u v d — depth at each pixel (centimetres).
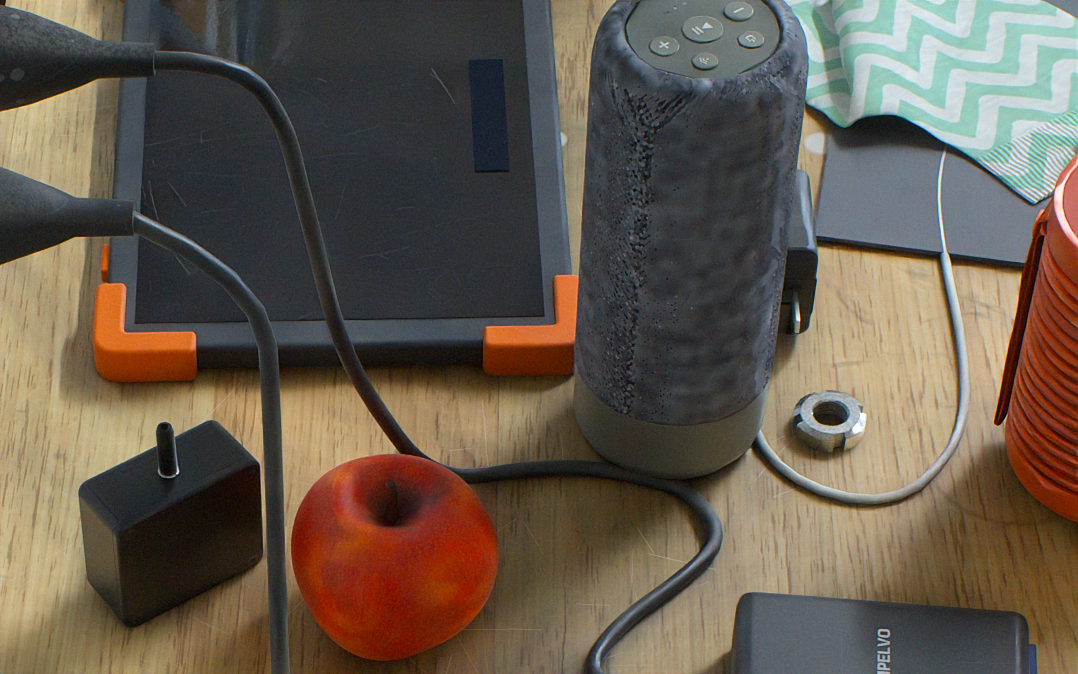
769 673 108.1
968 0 134.4
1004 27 133.3
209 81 132.0
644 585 114.8
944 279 124.1
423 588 109.0
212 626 114.5
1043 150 128.2
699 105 104.0
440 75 131.6
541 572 115.4
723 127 104.4
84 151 131.9
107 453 120.4
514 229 125.2
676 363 112.6
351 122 129.9
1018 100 130.2
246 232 125.8
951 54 132.2
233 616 114.7
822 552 115.4
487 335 121.2
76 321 125.2
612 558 115.7
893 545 115.4
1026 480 115.1
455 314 122.2
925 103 129.7
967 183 127.4
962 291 123.9
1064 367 110.1
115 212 95.5
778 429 119.5
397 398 121.6
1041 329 110.6
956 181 127.6
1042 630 112.5
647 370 113.2
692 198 106.7
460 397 121.4
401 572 108.7
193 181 128.0
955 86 130.9
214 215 126.6
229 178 128.0
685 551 115.7
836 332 122.8
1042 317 110.4
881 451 118.5
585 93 132.8
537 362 121.3
